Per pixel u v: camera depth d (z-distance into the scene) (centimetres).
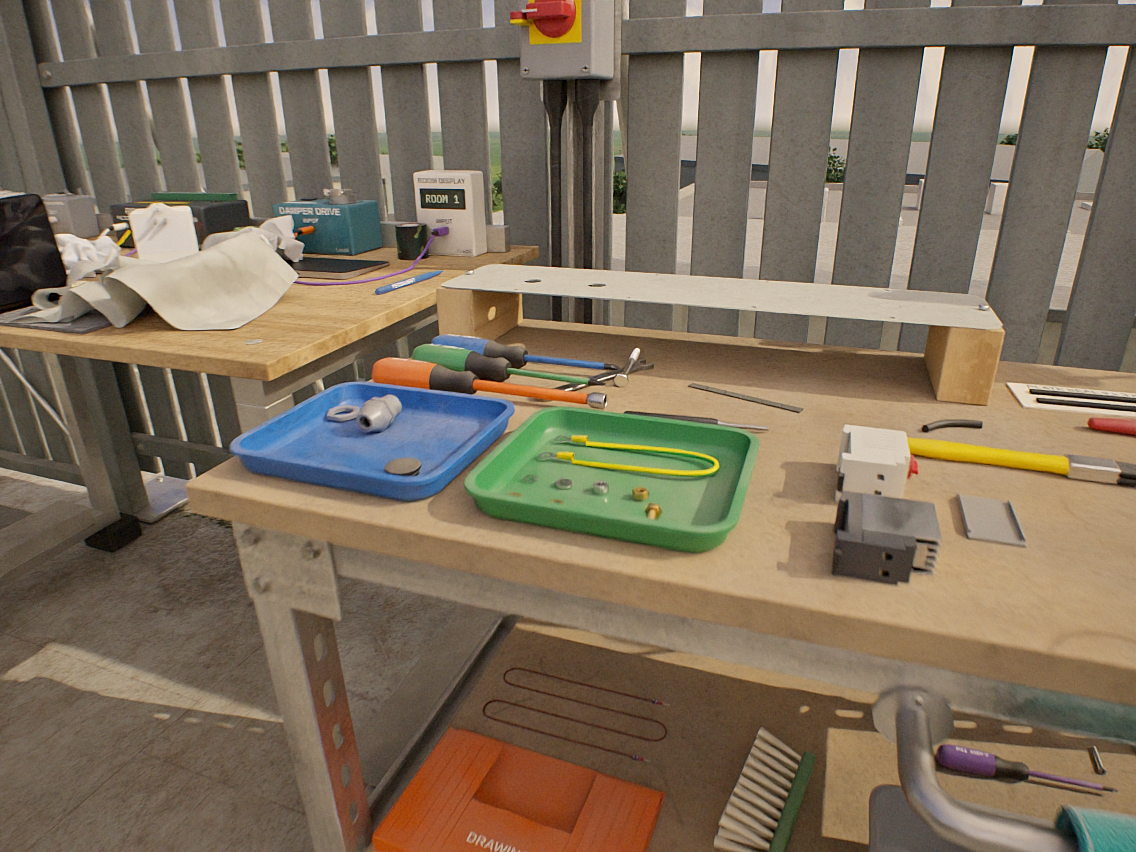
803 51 108.7
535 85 124.4
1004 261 110.2
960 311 66.4
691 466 53.0
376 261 106.8
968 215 109.5
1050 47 98.0
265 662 144.0
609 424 57.5
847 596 38.9
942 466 53.0
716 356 77.6
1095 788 73.7
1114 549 42.5
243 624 155.0
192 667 142.6
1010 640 35.3
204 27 141.7
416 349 72.3
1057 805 73.1
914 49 103.7
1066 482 50.4
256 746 124.3
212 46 142.7
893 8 102.7
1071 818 32.0
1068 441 56.7
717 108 116.0
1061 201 104.6
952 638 35.9
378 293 88.5
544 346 81.7
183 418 187.1
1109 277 106.0
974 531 44.2
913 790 35.4
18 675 140.0
